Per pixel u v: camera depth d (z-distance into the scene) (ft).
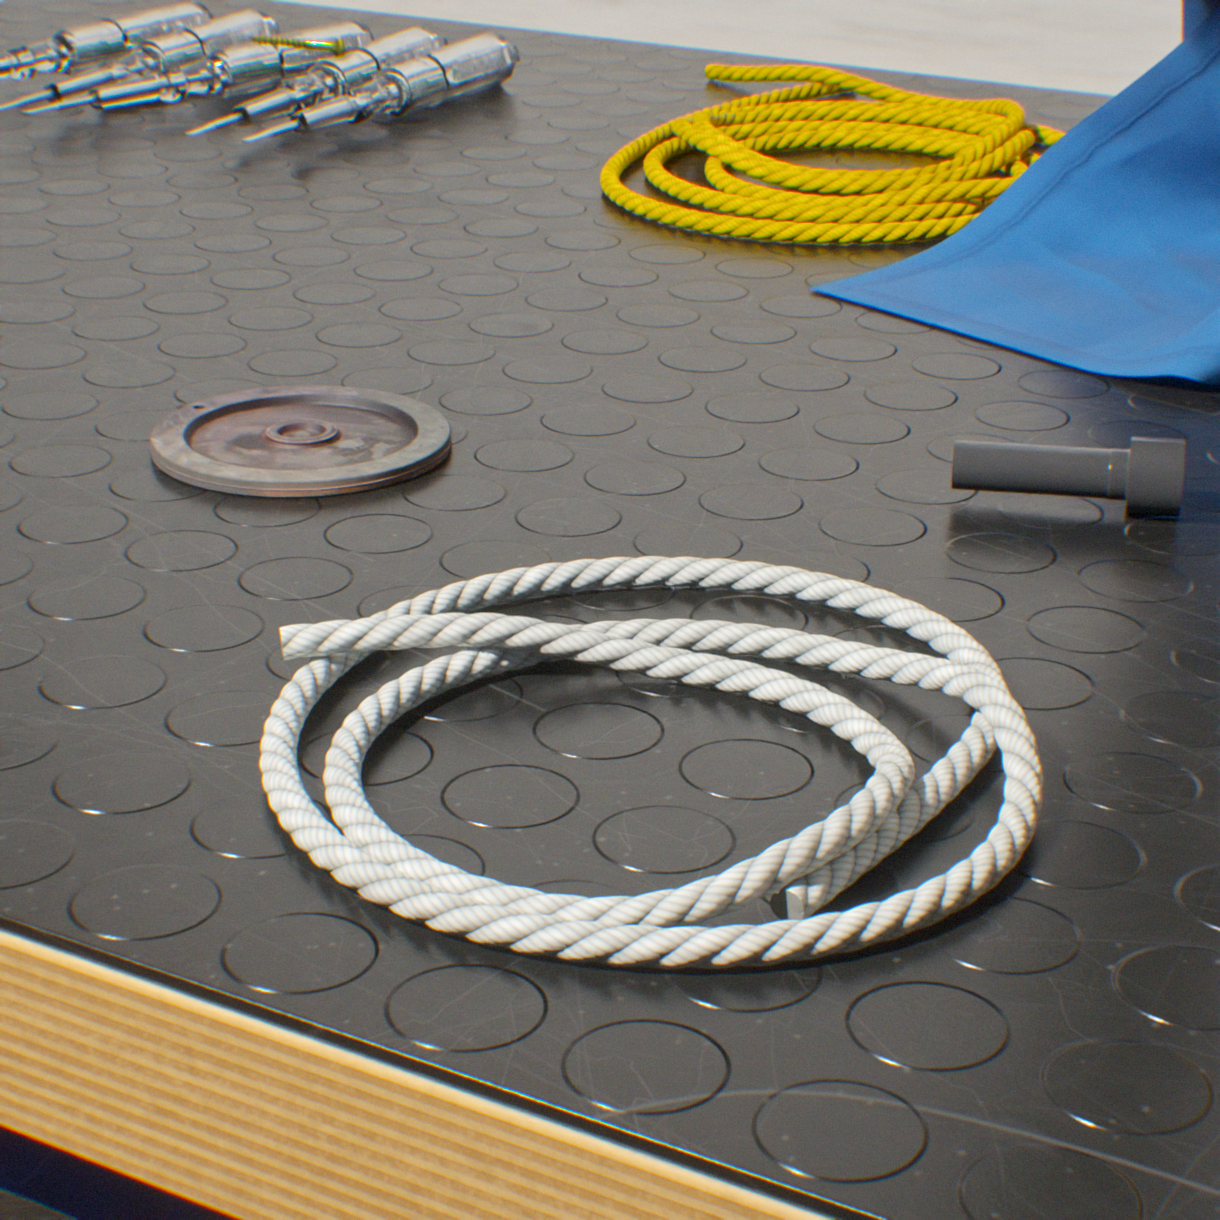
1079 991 1.229
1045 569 1.748
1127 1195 1.075
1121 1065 1.169
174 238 2.571
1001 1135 1.115
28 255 2.501
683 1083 1.150
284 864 1.339
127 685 1.549
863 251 2.557
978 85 3.391
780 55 3.638
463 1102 1.158
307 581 1.711
